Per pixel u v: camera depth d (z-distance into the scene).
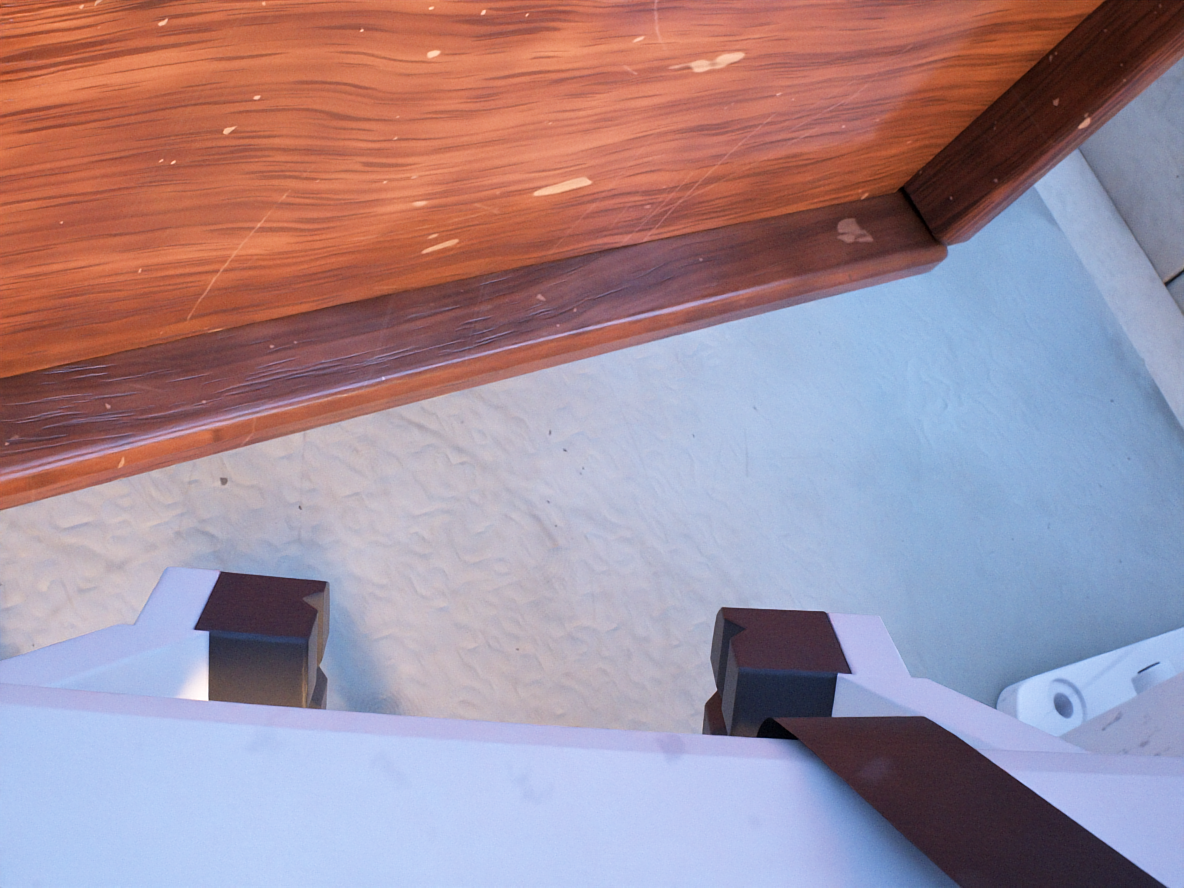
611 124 0.337
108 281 0.294
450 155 0.316
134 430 0.316
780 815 0.100
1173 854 0.098
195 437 0.325
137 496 0.433
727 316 0.419
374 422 0.481
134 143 0.258
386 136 0.297
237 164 0.280
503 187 0.340
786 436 0.560
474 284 0.375
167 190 0.276
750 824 0.099
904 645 0.543
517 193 0.346
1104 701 0.563
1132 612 0.608
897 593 0.552
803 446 0.562
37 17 0.218
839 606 0.537
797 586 0.532
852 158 0.424
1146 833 0.101
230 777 0.099
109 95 0.243
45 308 0.291
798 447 0.560
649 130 0.349
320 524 0.457
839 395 0.582
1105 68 0.411
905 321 0.618
